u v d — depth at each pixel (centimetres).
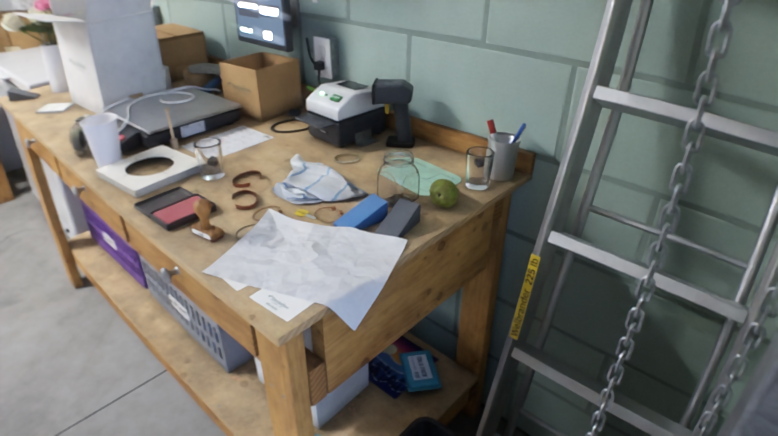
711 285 99.6
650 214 103.7
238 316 85.8
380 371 151.5
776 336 33.8
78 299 209.4
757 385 32.1
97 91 148.0
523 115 115.1
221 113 141.3
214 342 148.7
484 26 113.4
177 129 132.0
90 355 181.9
